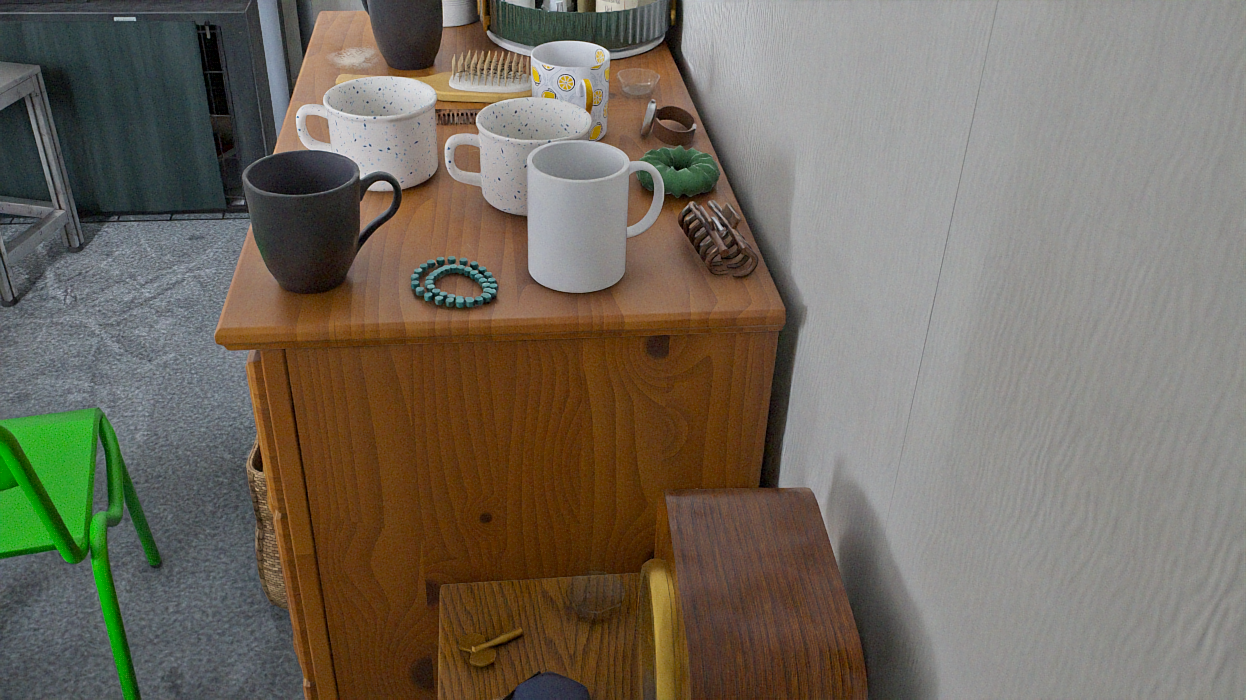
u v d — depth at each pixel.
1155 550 0.456
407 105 1.124
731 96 1.189
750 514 0.776
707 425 1.001
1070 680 0.528
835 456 0.876
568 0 1.489
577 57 1.211
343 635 1.091
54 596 2.181
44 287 3.117
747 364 0.970
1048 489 0.542
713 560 0.738
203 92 3.245
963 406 0.636
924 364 0.690
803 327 0.951
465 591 0.991
